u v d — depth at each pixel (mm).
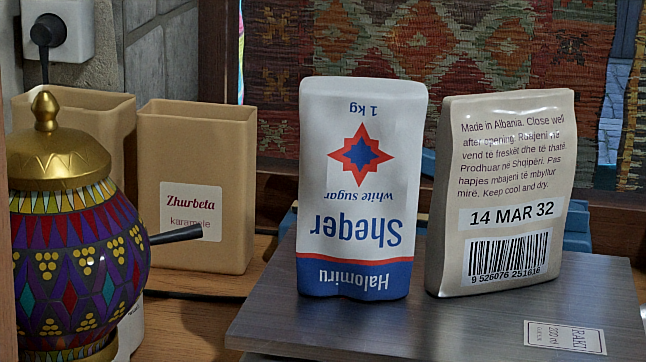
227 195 1078
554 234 843
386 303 810
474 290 826
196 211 1088
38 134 673
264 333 756
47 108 670
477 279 822
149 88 1312
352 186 773
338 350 740
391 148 760
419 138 768
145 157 1076
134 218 702
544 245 838
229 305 1041
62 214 658
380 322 780
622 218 1153
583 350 750
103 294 668
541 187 819
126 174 1125
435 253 820
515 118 797
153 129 1066
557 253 854
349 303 808
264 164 1568
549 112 808
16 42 1226
